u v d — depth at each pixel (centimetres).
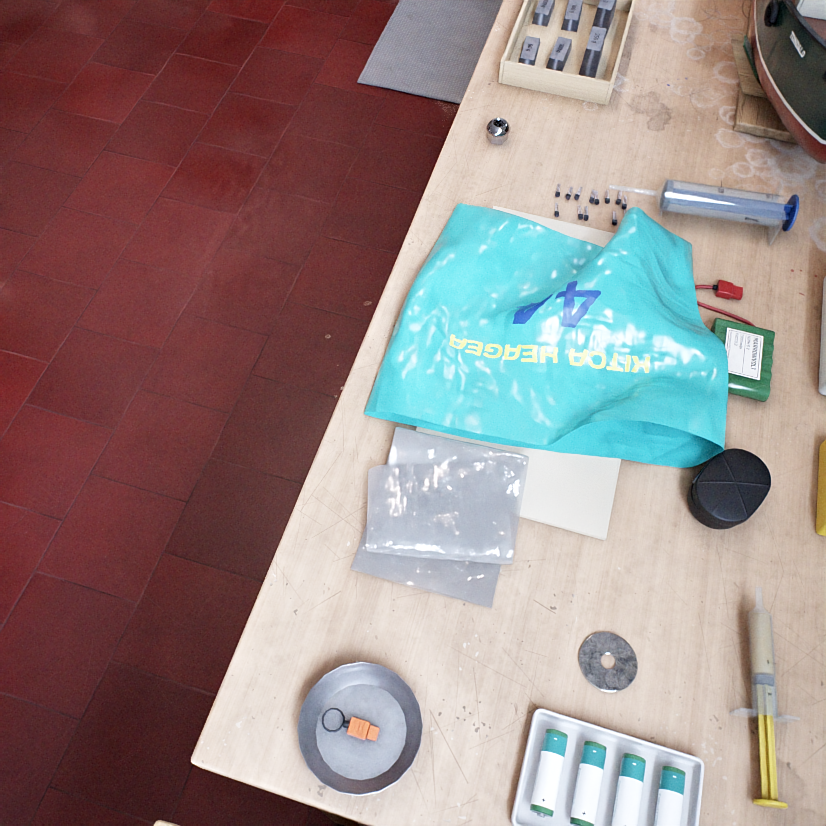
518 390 64.0
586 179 77.6
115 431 153.5
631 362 64.9
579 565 57.4
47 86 204.9
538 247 71.9
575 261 71.2
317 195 186.6
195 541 142.3
